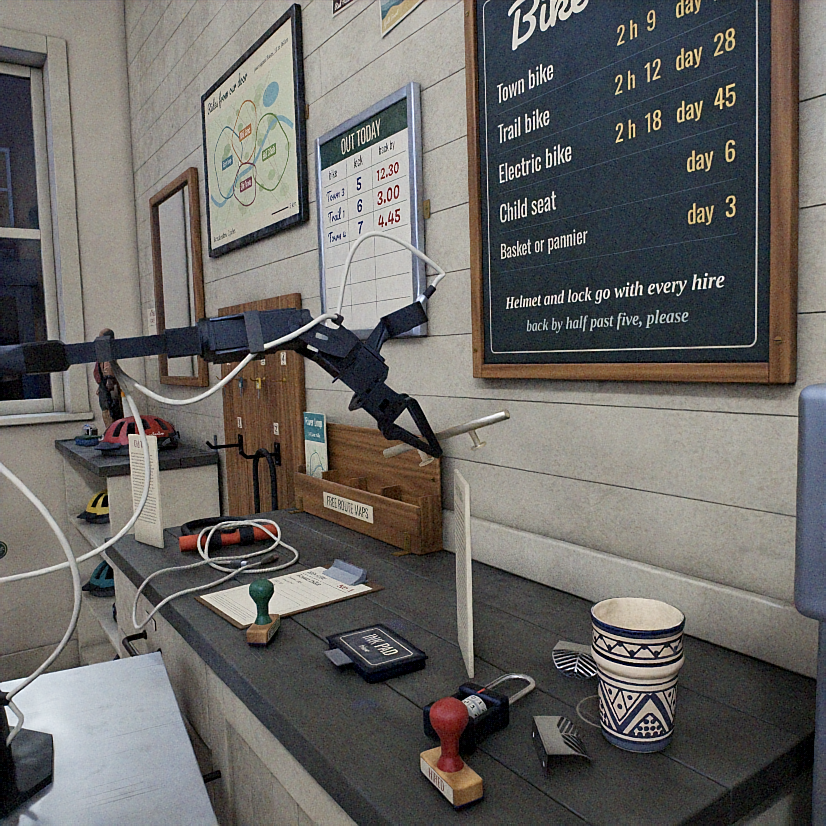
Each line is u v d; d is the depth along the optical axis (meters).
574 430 0.983
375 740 0.627
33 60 2.710
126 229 2.875
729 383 0.784
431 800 0.540
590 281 0.922
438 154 1.189
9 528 2.690
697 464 0.826
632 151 0.852
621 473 0.920
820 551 0.453
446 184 1.177
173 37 2.319
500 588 1.021
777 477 0.747
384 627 0.851
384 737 0.632
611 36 0.863
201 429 2.371
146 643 1.194
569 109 0.928
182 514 2.155
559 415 1.004
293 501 1.740
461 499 0.753
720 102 0.753
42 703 0.853
